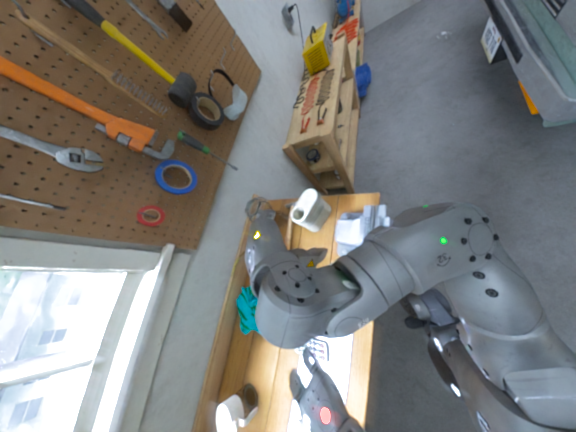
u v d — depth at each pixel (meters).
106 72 0.307
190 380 0.529
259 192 0.826
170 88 0.408
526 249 0.731
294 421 0.415
